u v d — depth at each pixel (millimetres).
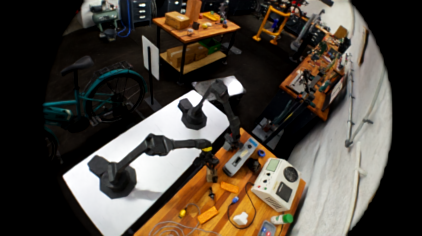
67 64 2256
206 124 1202
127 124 1936
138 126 1044
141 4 3097
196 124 1162
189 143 794
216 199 932
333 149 1258
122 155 897
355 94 1365
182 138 1082
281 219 835
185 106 1197
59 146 1514
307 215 957
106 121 1737
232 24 2876
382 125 597
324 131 1770
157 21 2167
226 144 1022
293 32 7045
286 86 1954
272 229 894
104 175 712
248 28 5440
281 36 5987
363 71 1321
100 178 776
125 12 3212
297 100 1566
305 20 5988
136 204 764
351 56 2608
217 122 1255
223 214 888
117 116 1981
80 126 1437
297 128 2139
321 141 1661
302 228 890
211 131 1185
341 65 1905
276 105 2175
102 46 2760
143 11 3216
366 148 703
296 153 2140
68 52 2427
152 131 1052
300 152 2025
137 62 2732
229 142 1027
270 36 5564
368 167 593
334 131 1457
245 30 5202
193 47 2853
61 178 1331
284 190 923
